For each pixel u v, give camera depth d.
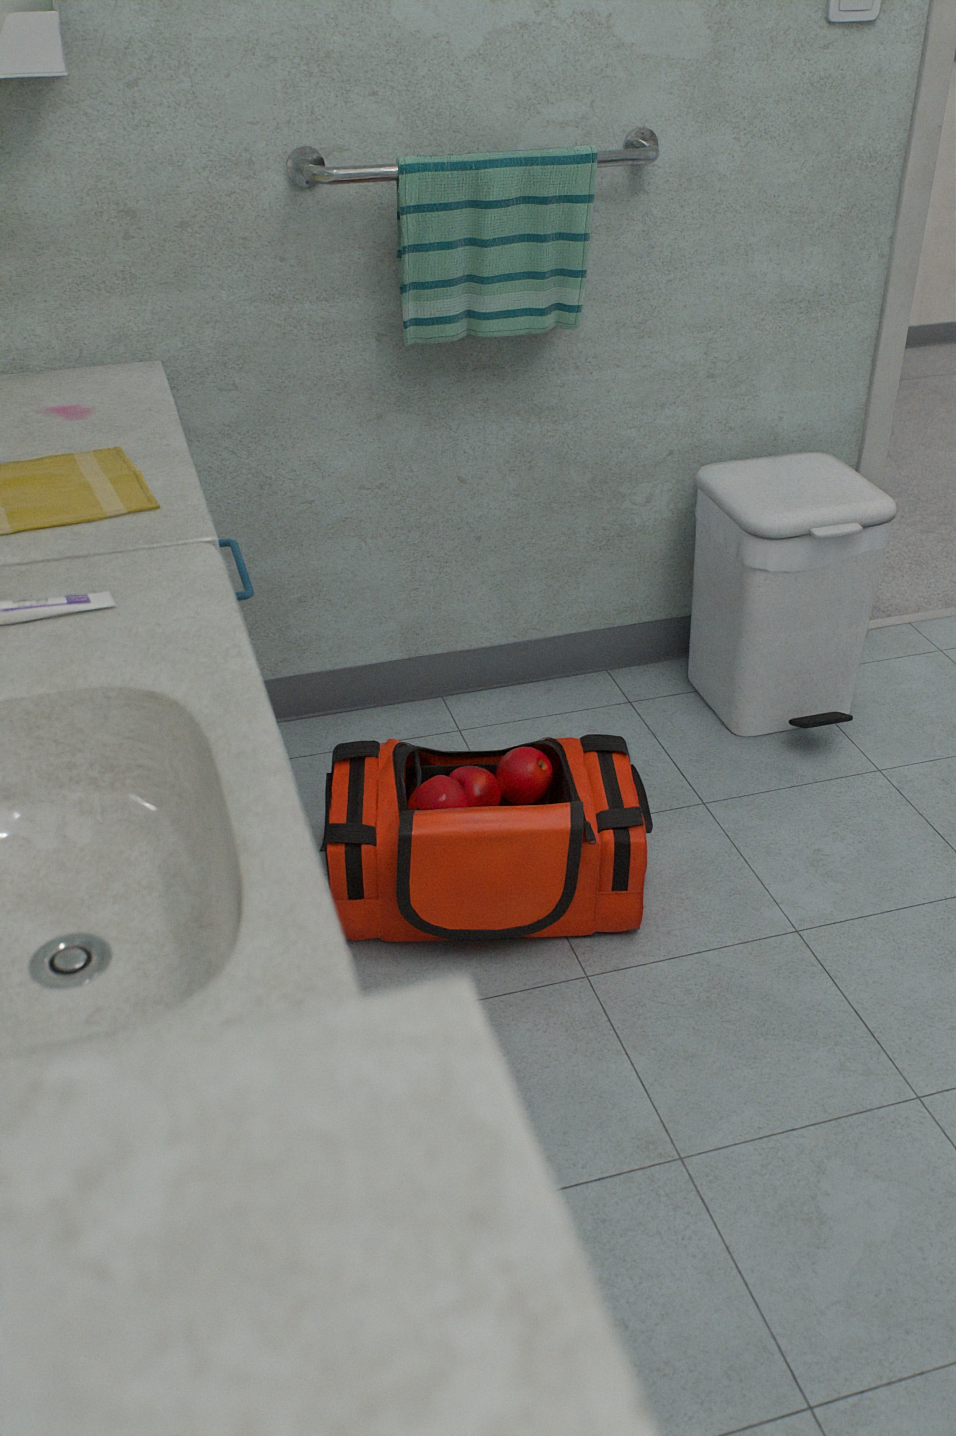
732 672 2.179
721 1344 1.332
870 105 2.007
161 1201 0.447
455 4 1.773
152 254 1.826
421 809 1.811
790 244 2.087
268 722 1.126
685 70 1.903
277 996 0.862
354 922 1.769
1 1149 0.465
